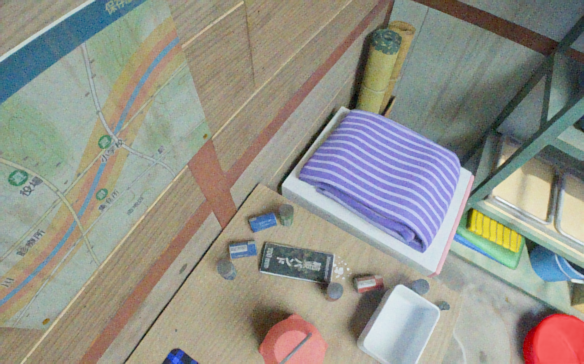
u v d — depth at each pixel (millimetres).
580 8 769
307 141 996
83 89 241
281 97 644
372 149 856
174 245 535
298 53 604
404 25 980
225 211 671
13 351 298
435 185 788
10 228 235
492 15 925
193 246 618
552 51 882
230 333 594
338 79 959
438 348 585
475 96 1204
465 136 1397
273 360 423
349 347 587
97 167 296
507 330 1320
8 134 202
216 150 516
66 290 331
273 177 868
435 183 789
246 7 389
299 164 922
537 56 941
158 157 380
